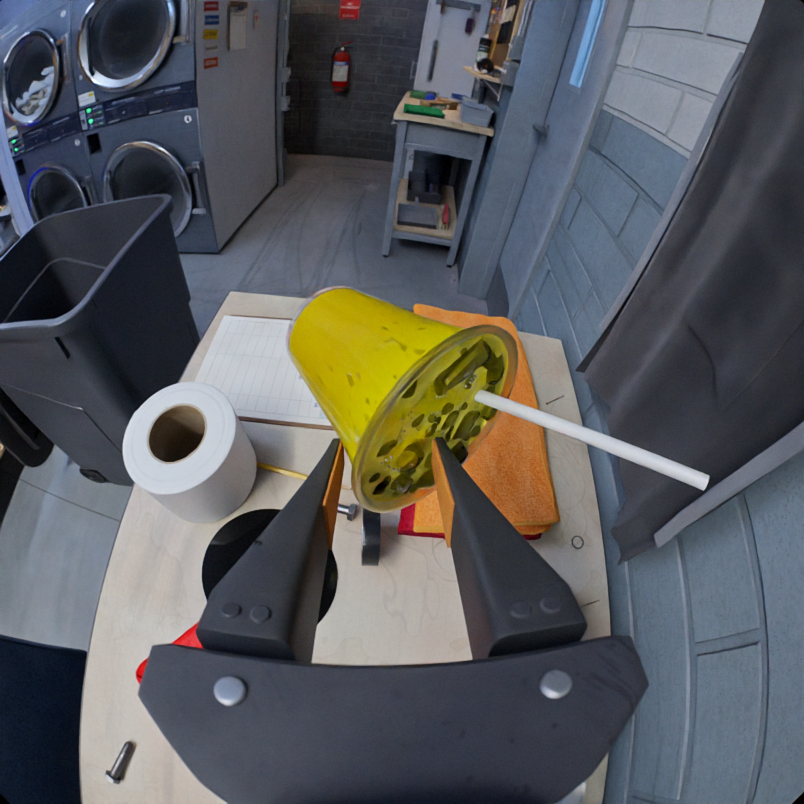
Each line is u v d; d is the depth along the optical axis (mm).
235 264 2001
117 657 297
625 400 408
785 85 110
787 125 129
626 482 408
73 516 1026
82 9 587
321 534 106
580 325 667
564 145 1061
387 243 2108
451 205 2367
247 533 434
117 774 184
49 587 836
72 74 905
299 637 69
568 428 140
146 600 354
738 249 221
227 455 381
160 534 409
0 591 731
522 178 1465
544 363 690
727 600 235
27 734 183
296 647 66
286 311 682
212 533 426
